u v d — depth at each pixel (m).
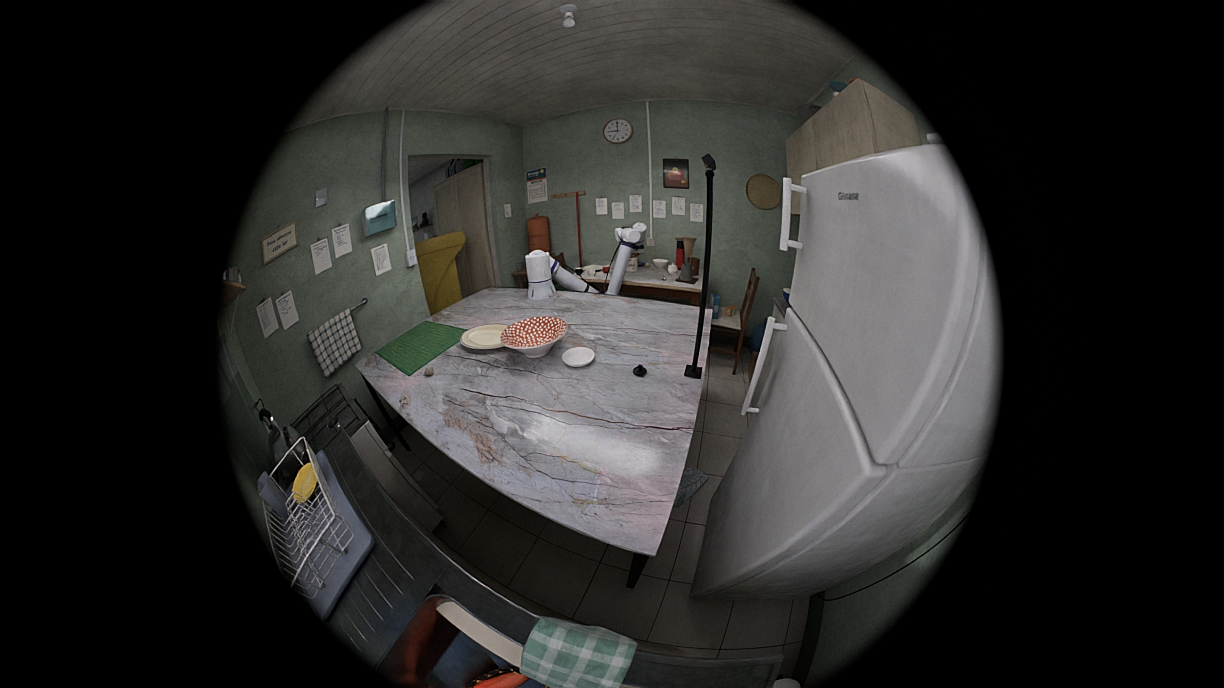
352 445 0.425
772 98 0.988
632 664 0.145
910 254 0.112
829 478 0.241
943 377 0.077
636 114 1.680
